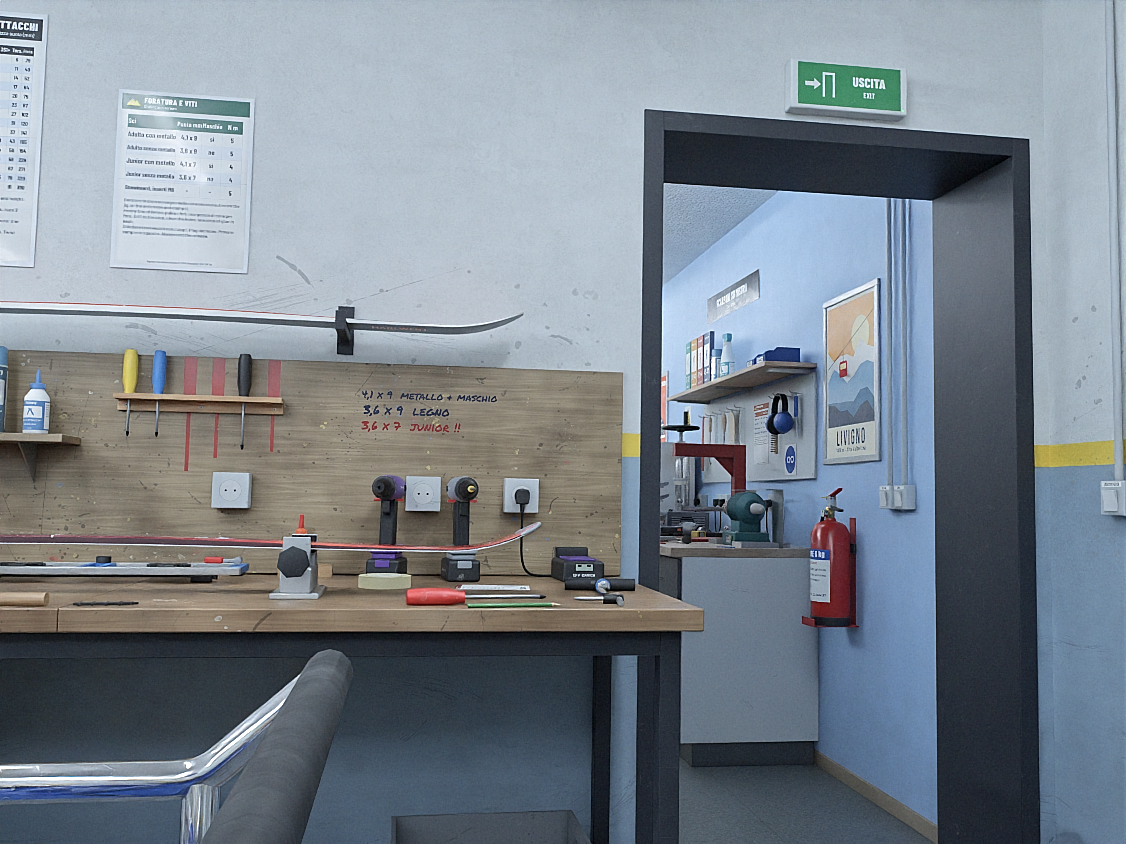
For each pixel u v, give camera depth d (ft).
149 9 8.154
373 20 8.426
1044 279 9.203
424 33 8.485
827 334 13.976
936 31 9.209
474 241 8.428
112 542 6.172
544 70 8.621
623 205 8.646
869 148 9.086
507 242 8.470
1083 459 8.632
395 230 8.334
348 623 5.677
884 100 8.903
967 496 9.787
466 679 8.173
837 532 12.764
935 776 10.867
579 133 8.630
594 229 8.592
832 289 13.904
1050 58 9.243
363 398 8.143
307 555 6.083
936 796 10.835
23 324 7.845
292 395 8.060
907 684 11.526
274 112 8.250
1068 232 8.917
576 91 8.652
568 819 7.379
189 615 5.552
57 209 7.941
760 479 16.394
